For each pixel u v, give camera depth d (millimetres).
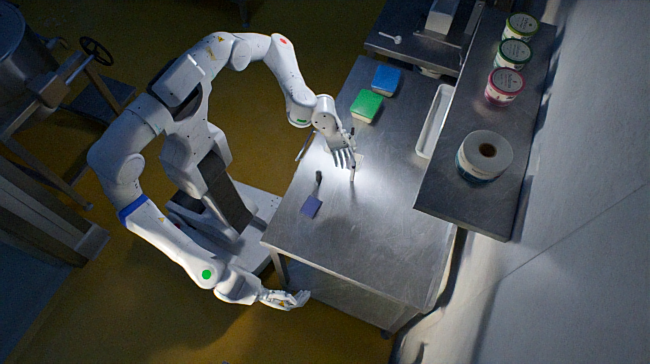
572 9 1211
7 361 2070
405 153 1685
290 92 1276
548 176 874
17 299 2217
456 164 1049
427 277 1438
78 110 2681
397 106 1802
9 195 1706
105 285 2260
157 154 2672
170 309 2204
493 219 983
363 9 3372
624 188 559
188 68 1015
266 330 2160
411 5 2092
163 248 1211
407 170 1646
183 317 2185
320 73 3029
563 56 1114
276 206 2089
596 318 509
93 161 1007
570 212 699
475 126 1114
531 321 689
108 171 999
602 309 504
